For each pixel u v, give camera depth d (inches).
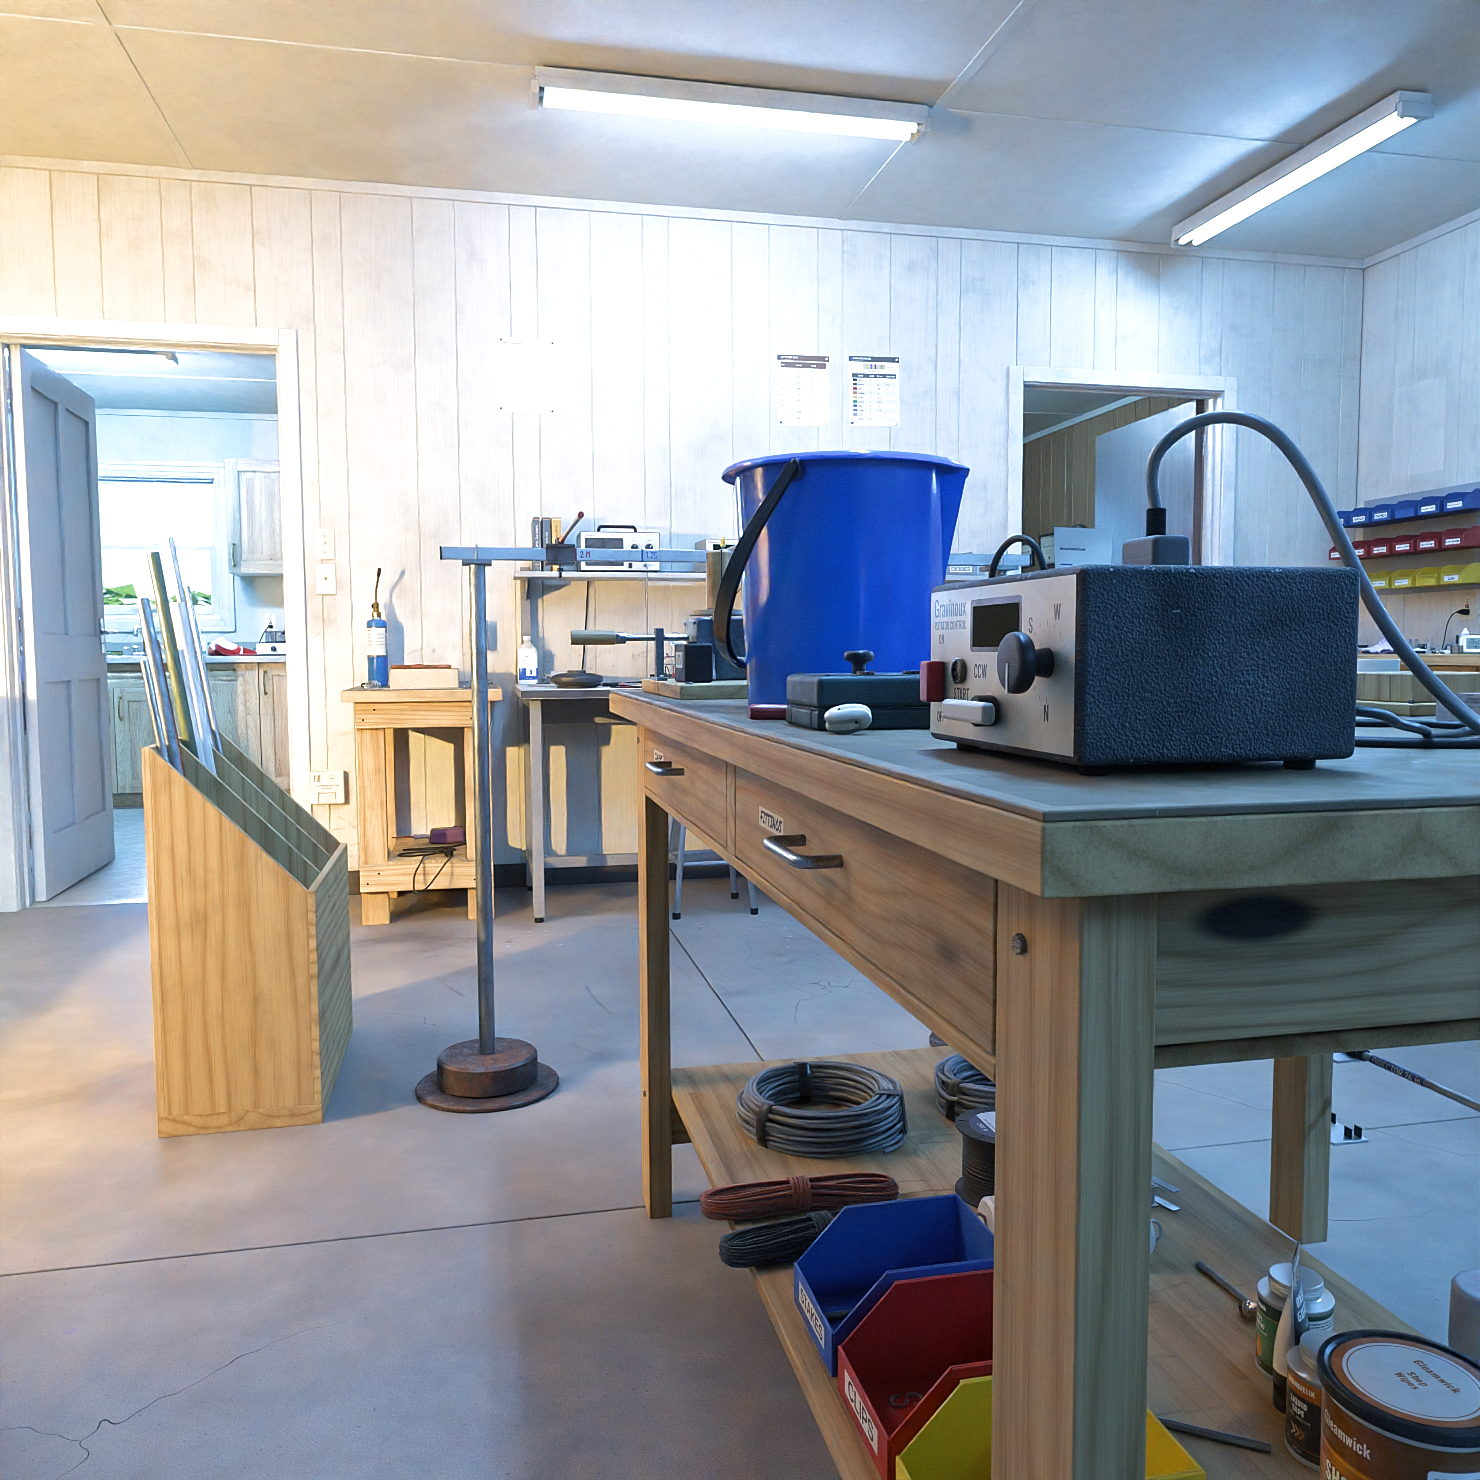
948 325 193.31
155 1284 68.79
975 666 27.69
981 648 27.34
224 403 286.22
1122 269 199.26
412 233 174.49
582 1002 123.68
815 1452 54.09
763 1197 58.31
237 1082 90.51
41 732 174.04
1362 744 30.30
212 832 88.84
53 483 183.56
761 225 185.50
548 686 166.42
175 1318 65.26
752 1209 58.02
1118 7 126.21
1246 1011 22.69
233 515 288.02
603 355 181.64
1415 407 198.55
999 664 24.40
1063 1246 21.61
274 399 282.00
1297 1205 55.66
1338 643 24.15
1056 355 197.78
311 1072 91.65
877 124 146.77
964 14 127.45
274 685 283.11
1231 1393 44.49
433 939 151.16
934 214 185.93
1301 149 160.65
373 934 154.01
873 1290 45.70
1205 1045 25.43
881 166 167.38
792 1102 73.19
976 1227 50.09
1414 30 131.22
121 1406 57.65
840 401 190.28
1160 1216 58.39
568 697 156.68
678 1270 70.05
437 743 180.35
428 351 176.05
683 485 185.73
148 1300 67.09
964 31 130.95
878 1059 81.00
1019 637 23.69
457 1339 63.13
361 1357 61.56
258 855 89.67
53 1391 58.85
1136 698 23.24
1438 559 193.90
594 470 182.58
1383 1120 91.75
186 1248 72.93
